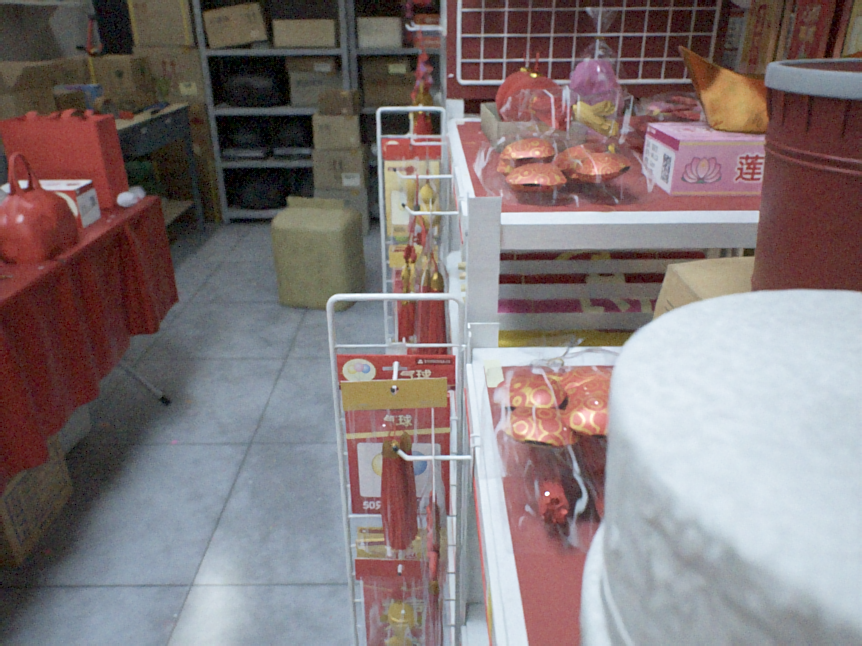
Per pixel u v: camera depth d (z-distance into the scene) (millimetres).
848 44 999
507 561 462
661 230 727
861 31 970
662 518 205
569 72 1463
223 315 3126
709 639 196
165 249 2214
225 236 4268
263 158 4354
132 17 4052
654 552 215
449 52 1445
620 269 1328
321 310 3172
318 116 3953
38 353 1484
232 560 1708
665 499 202
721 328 295
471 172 962
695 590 197
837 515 184
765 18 1248
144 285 1993
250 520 1844
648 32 1430
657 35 1433
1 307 1363
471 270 742
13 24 3545
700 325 298
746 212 758
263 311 3166
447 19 1418
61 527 1823
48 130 1940
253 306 3222
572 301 1174
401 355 749
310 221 3030
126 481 2004
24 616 1551
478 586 916
